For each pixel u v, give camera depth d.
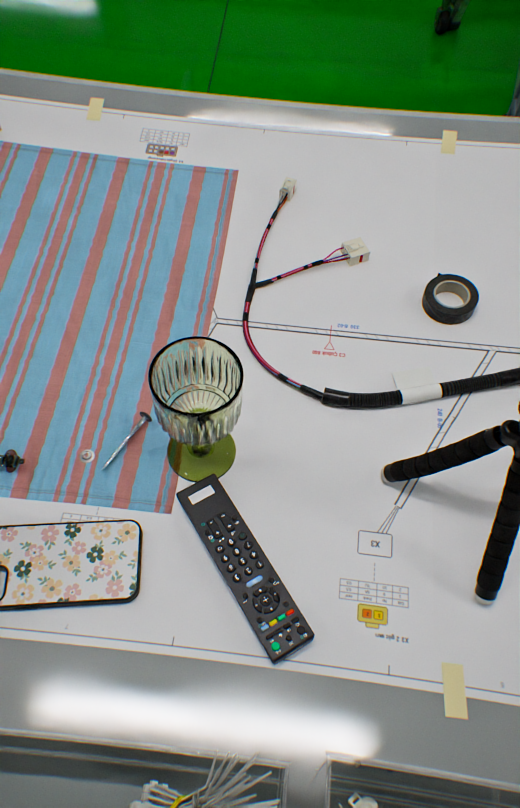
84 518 0.765
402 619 0.717
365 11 2.759
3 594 0.712
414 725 0.671
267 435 0.818
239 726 0.668
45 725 0.669
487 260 0.952
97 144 1.052
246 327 0.885
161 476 0.790
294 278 0.935
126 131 1.066
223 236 0.968
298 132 1.071
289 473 0.794
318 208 0.997
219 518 0.745
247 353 0.874
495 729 0.672
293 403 0.840
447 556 0.750
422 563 0.745
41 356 0.867
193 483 0.787
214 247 0.958
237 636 0.706
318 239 0.969
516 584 0.737
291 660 0.696
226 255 0.953
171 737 0.664
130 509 0.770
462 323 0.901
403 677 0.691
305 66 2.607
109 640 0.704
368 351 0.878
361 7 2.770
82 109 1.087
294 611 0.699
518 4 2.773
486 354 0.877
